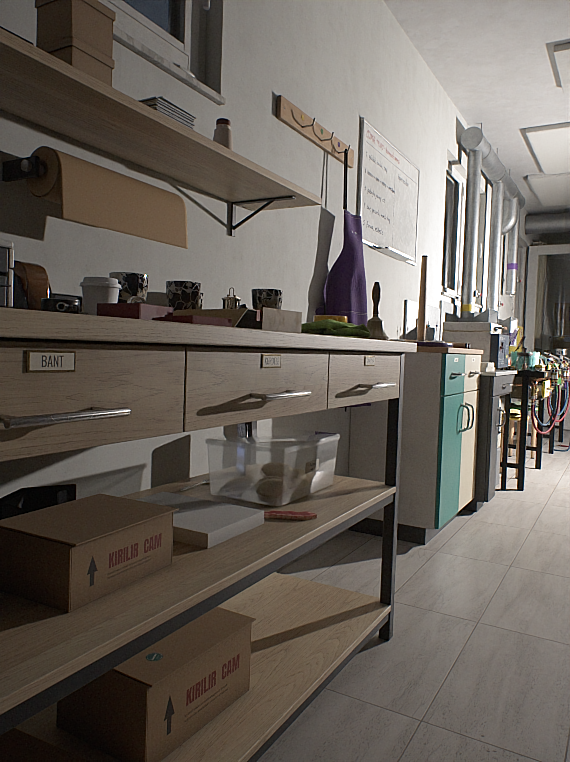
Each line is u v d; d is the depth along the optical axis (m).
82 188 1.256
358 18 2.752
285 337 1.115
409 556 2.572
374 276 3.078
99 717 1.119
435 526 2.699
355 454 2.881
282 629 1.627
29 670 0.725
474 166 4.349
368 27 2.856
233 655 1.274
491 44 3.387
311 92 2.397
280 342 1.100
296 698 1.307
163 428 0.877
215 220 1.892
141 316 0.925
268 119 2.131
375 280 3.093
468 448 3.132
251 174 1.634
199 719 1.186
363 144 2.832
